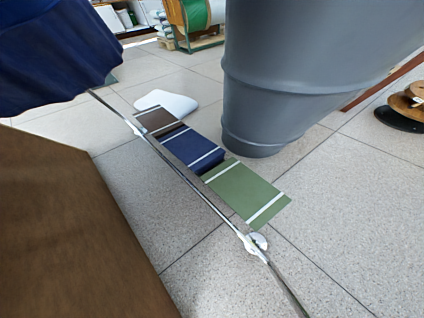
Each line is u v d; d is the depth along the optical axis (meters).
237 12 0.203
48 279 0.262
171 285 0.440
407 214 0.528
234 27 0.225
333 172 0.647
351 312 0.389
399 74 0.614
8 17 0.115
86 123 0.956
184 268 0.464
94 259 0.351
